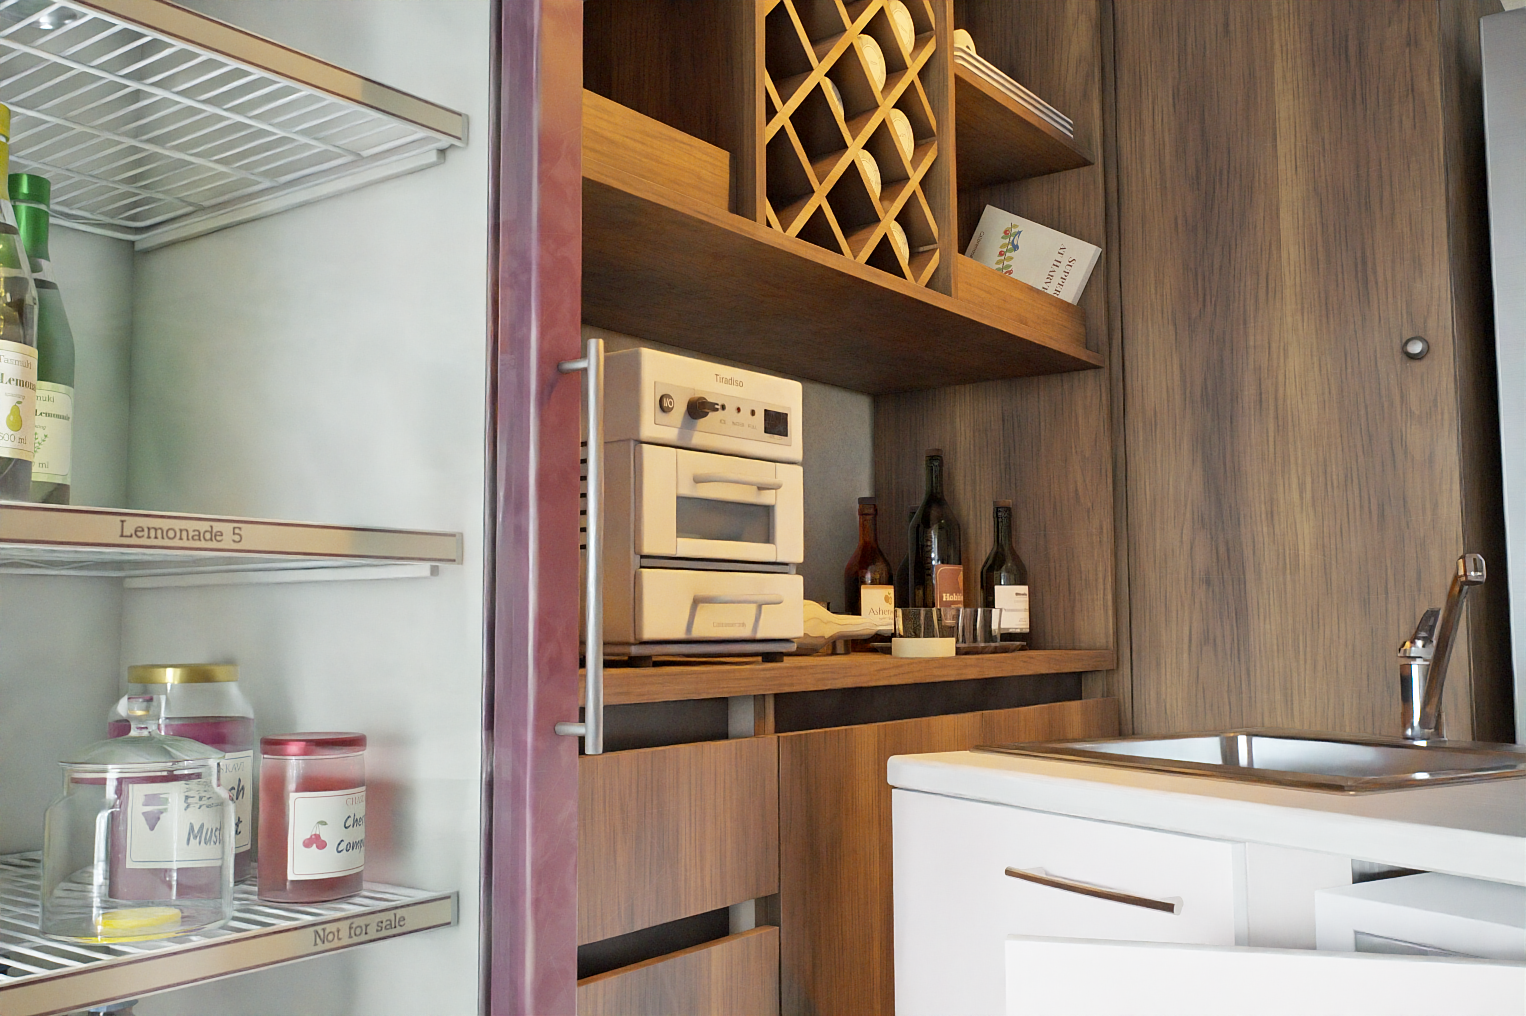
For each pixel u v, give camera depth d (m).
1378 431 2.072
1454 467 2.007
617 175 1.339
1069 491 2.306
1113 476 2.313
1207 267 2.242
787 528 1.612
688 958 1.356
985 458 2.402
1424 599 2.019
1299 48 2.178
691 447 1.494
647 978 1.307
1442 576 2.007
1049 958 0.752
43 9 0.886
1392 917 1.054
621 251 1.561
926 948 1.404
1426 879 1.155
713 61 1.576
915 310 1.862
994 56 2.444
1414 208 2.063
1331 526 2.102
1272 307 2.176
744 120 1.543
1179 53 2.294
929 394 2.476
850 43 1.749
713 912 1.476
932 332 2.002
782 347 2.104
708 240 1.519
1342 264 2.118
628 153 1.400
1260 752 1.642
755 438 1.573
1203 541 2.216
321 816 0.980
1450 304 2.025
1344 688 2.076
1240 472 2.189
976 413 2.418
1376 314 2.084
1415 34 2.078
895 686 1.800
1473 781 1.182
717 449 1.524
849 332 1.999
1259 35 2.217
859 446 2.526
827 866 1.556
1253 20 2.224
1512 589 2.078
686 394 1.484
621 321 1.919
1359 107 2.119
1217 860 1.094
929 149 1.895
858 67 1.767
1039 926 1.264
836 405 2.472
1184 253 2.266
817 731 1.556
